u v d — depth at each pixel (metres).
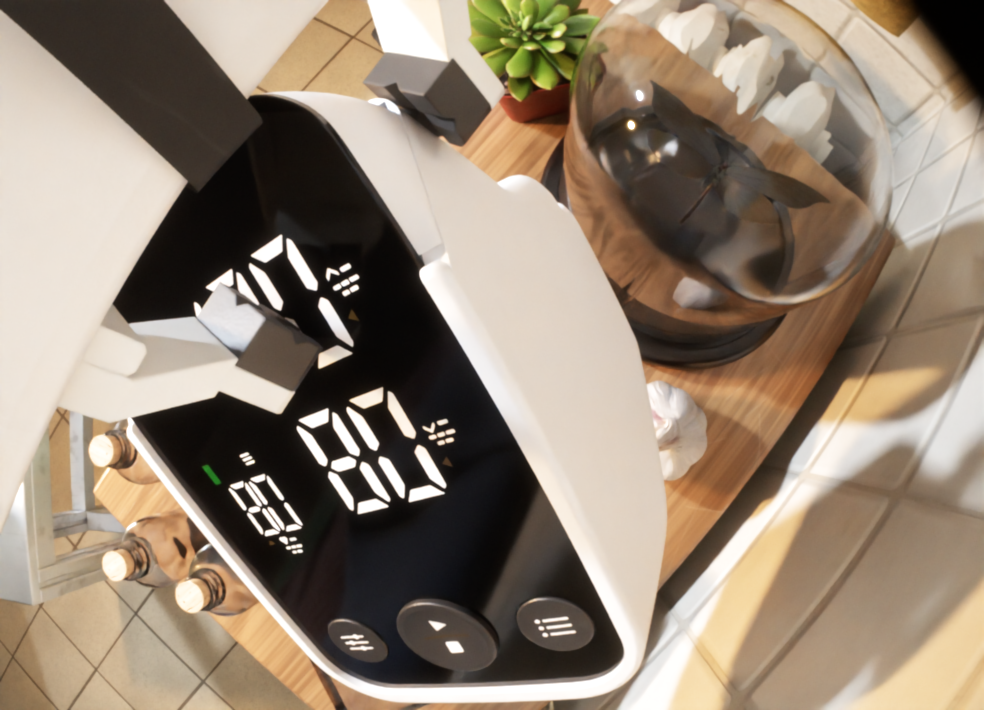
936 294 0.236
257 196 0.113
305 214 0.111
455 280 0.106
